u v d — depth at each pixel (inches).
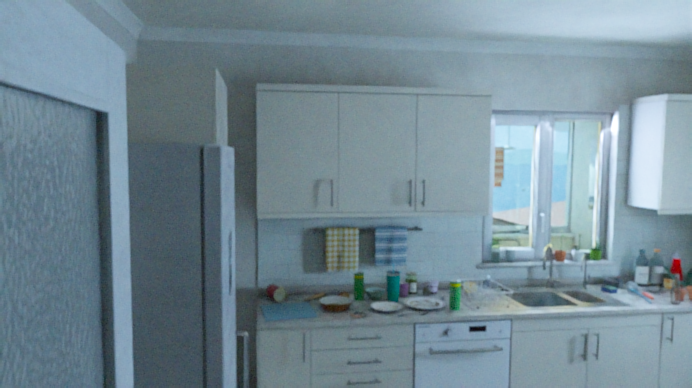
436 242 144.54
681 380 133.03
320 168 125.15
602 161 153.26
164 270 59.80
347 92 125.04
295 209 125.02
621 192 151.69
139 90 80.62
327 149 125.04
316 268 140.11
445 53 141.09
